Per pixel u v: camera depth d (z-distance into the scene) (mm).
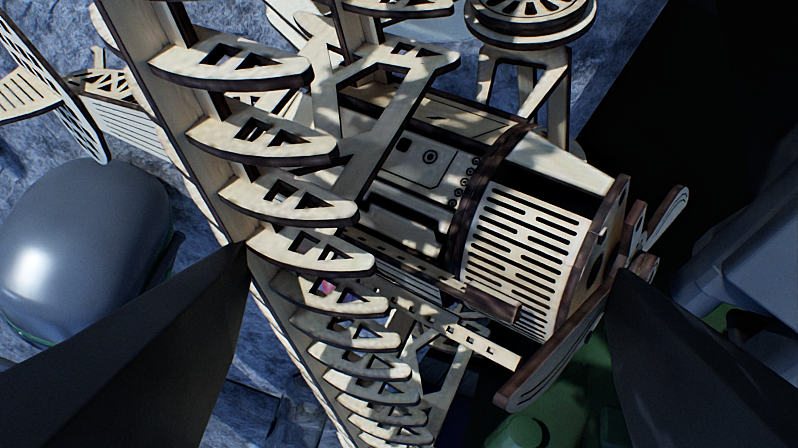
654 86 854
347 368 130
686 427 82
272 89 72
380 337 121
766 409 68
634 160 716
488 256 115
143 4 74
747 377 75
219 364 97
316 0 131
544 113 280
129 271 307
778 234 251
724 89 919
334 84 129
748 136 429
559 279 108
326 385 148
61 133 353
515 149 118
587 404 509
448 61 128
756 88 435
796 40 403
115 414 66
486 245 114
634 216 108
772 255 258
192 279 90
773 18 445
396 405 138
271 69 71
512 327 124
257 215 93
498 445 477
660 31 998
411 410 149
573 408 507
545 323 113
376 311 108
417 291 132
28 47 172
